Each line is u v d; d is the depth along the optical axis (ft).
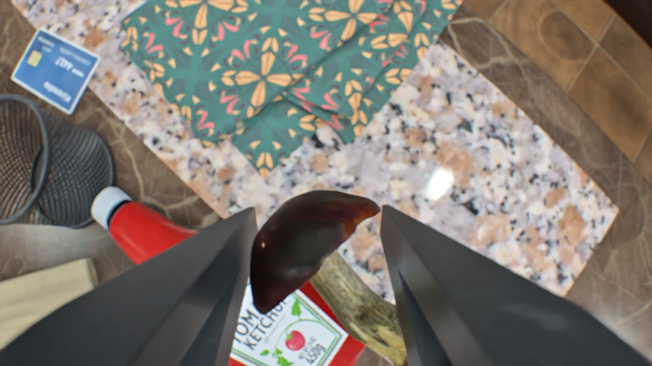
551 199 1.026
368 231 1.014
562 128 1.051
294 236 0.269
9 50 1.069
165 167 1.031
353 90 0.994
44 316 0.173
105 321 0.177
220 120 0.978
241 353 0.778
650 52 3.872
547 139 1.044
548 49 3.844
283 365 0.773
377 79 1.044
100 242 1.007
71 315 0.177
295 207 0.285
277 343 0.791
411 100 1.052
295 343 0.793
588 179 1.033
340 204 0.287
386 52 1.015
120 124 1.043
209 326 0.273
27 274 0.994
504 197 1.026
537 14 3.889
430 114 1.048
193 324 0.219
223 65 1.015
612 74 3.828
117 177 1.027
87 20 1.076
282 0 1.022
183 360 0.255
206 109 1.002
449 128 1.045
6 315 0.930
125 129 1.041
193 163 1.030
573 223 1.019
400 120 1.046
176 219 1.016
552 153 1.040
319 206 0.282
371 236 1.013
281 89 0.990
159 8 1.007
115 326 0.174
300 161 1.032
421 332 0.266
